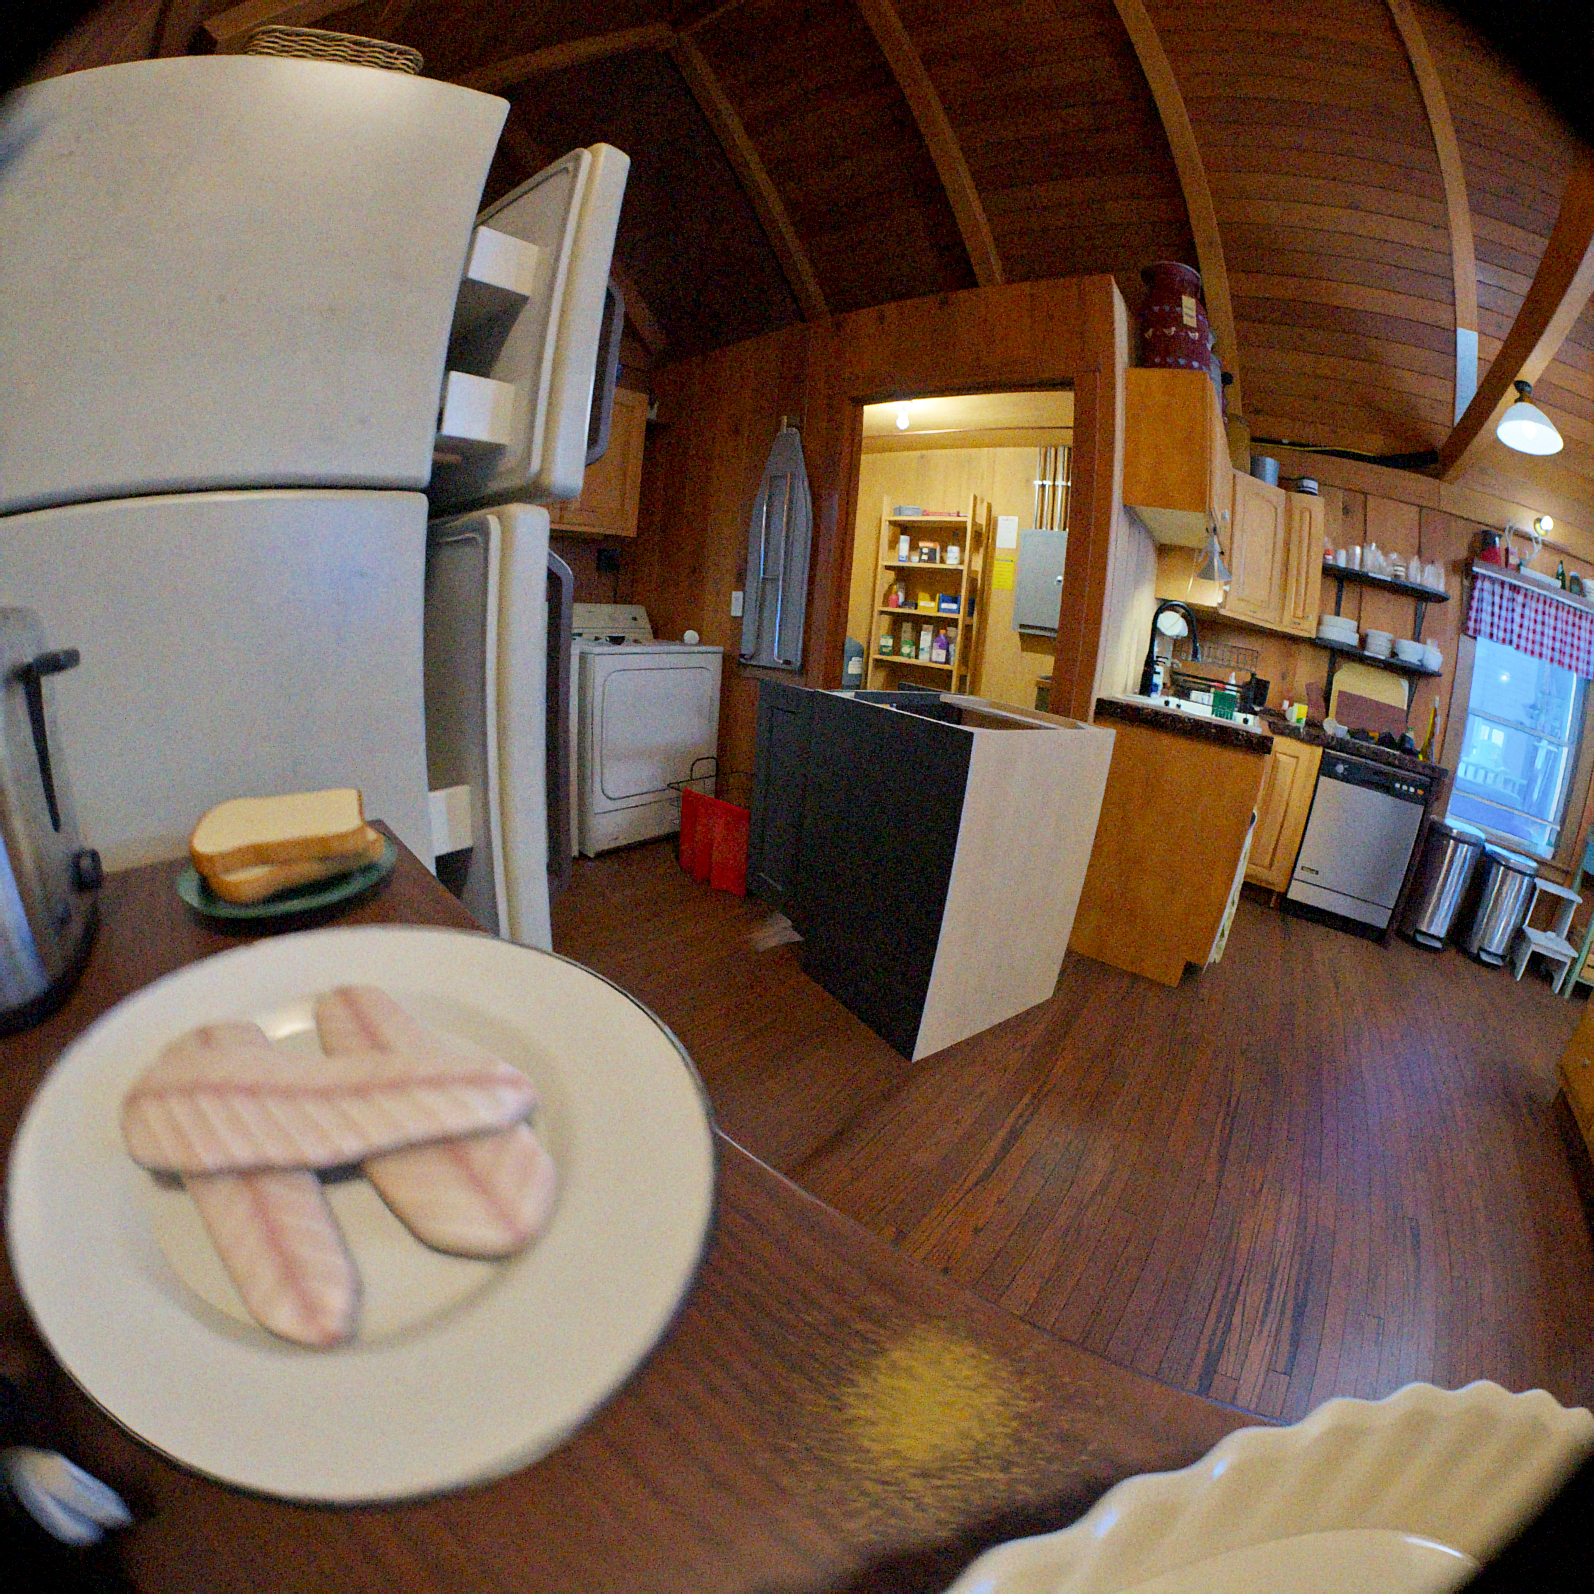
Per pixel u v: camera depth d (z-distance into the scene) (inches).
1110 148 69.84
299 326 12.88
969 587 151.79
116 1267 2.81
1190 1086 56.22
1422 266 44.65
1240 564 97.70
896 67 71.13
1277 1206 37.97
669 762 112.34
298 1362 3.06
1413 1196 32.91
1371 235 48.50
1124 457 70.95
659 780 111.65
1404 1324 20.63
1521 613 64.82
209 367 11.22
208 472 12.63
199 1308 3.13
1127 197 77.84
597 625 118.72
